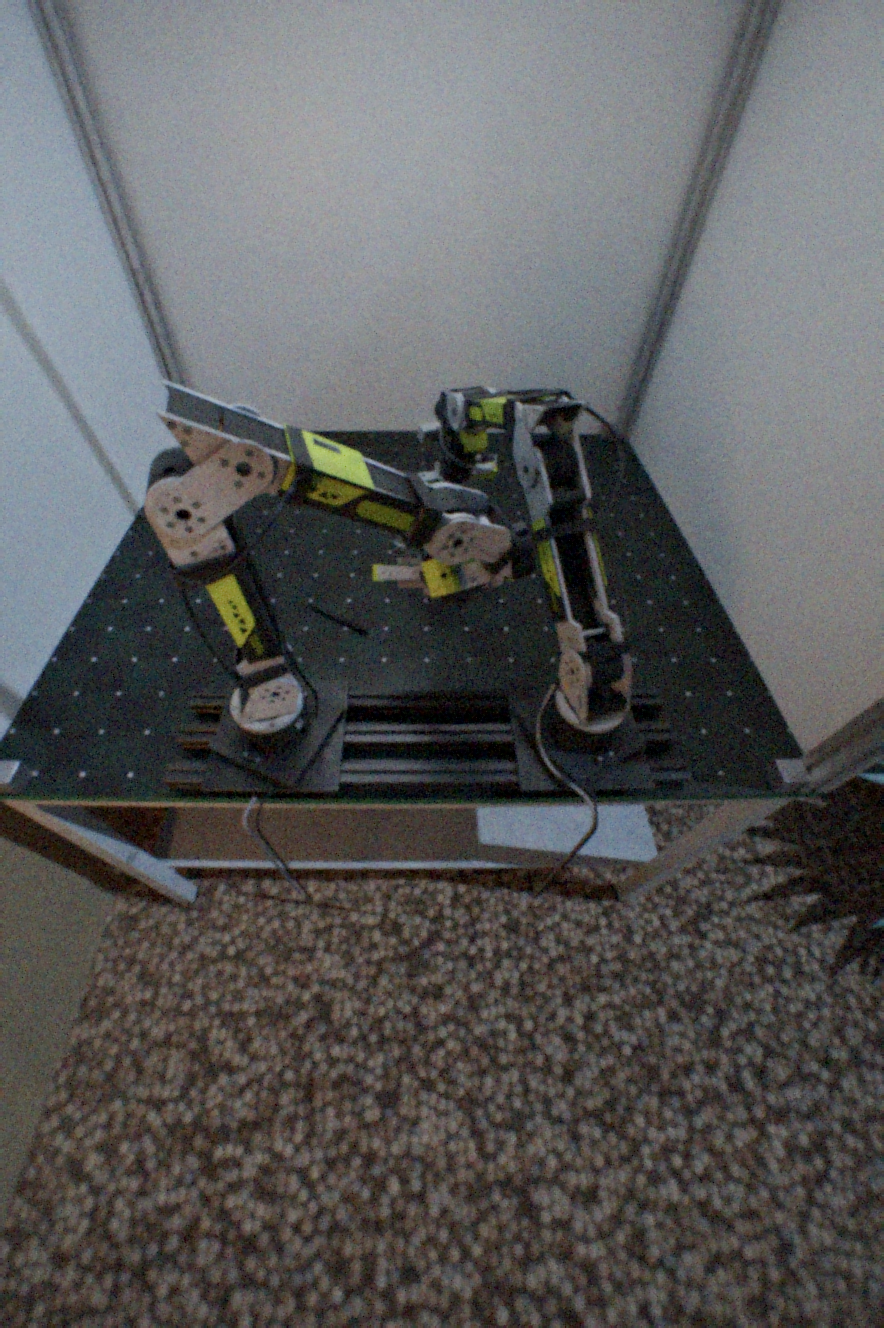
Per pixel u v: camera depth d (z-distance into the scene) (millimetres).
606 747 680
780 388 773
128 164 914
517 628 890
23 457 765
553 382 1259
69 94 816
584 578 633
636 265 1057
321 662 833
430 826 1204
